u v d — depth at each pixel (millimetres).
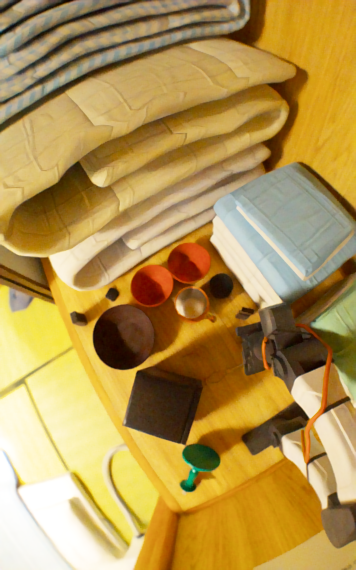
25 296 1519
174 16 229
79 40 213
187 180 482
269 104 346
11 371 1434
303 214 409
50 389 1366
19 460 1219
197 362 585
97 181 323
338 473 171
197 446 504
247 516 338
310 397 242
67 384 1365
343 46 197
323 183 488
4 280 543
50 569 771
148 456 522
